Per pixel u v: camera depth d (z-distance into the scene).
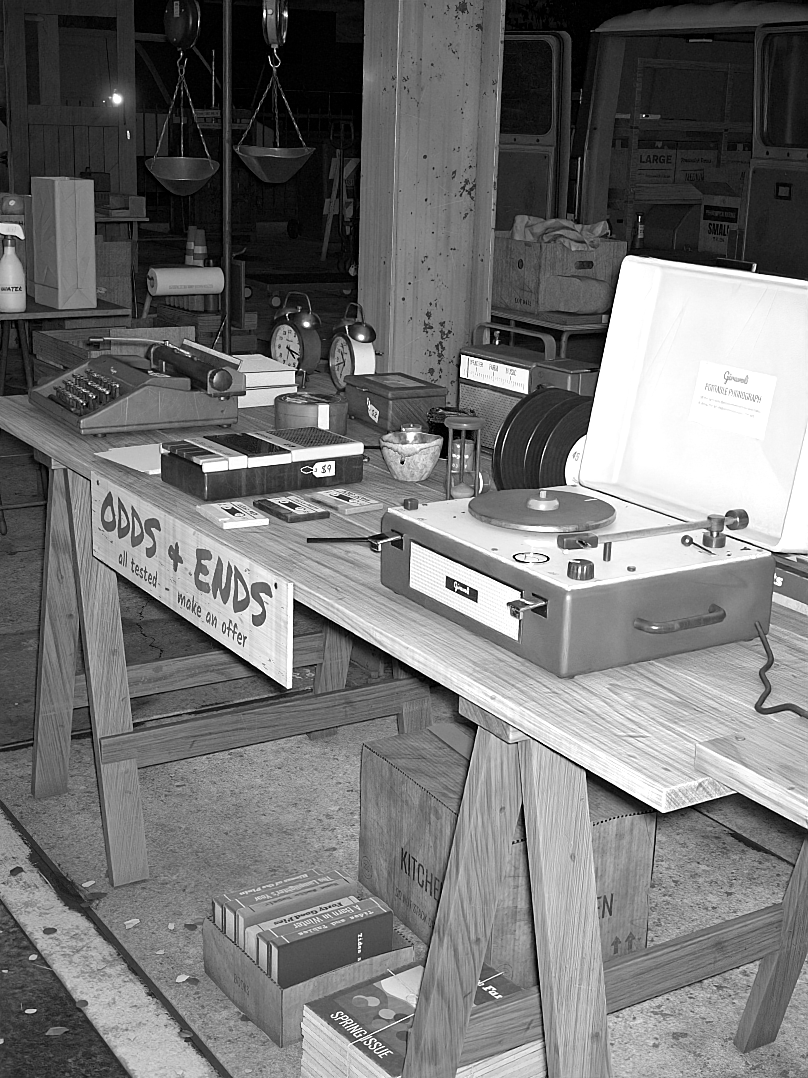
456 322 3.482
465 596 1.582
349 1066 1.983
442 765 2.496
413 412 2.572
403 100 3.268
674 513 1.717
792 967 2.140
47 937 2.434
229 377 2.474
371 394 2.599
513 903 2.270
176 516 2.029
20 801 2.899
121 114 11.438
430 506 1.722
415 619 1.643
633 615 1.493
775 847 2.817
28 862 2.670
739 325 1.725
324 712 2.790
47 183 4.070
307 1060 2.073
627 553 1.562
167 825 2.823
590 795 2.401
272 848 2.749
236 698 3.438
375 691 2.841
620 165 8.998
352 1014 2.043
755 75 7.471
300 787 2.999
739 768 1.240
